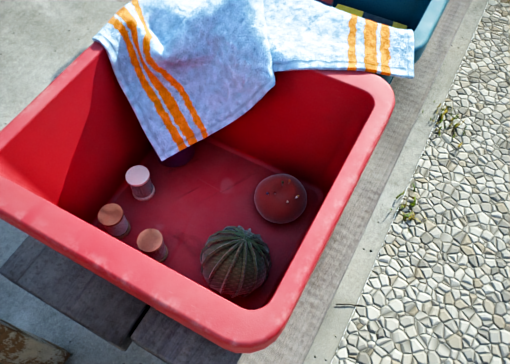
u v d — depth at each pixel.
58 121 0.498
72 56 1.386
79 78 0.502
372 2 0.802
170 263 0.591
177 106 0.591
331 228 0.404
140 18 0.543
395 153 0.687
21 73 1.349
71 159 0.538
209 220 0.623
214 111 0.579
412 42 0.516
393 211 1.117
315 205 0.636
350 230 0.621
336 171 0.592
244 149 0.670
